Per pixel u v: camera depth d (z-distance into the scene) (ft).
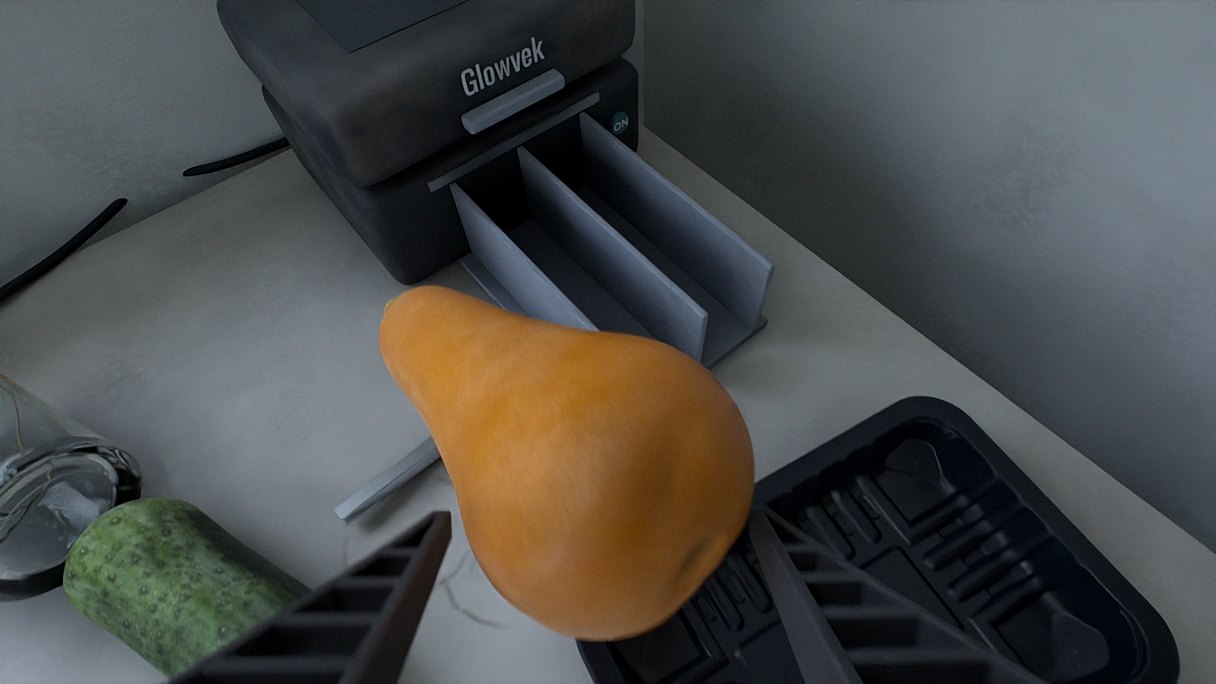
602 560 0.386
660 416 0.406
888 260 1.852
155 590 0.832
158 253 1.382
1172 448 1.481
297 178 1.493
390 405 1.160
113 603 0.841
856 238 1.904
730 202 1.401
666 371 0.432
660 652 0.922
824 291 1.262
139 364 1.229
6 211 1.324
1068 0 1.149
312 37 1.041
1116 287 1.373
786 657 0.902
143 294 1.322
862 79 1.579
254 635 0.334
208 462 1.113
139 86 1.332
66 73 1.241
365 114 0.968
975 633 0.915
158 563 0.852
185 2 1.290
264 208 1.444
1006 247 1.527
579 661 0.923
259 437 1.135
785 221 2.119
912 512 1.018
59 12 1.178
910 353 1.179
